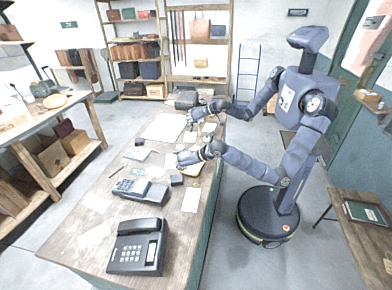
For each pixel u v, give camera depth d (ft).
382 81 4.659
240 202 5.167
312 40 2.190
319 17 8.776
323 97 2.181
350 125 5.800
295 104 2.770
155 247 1.955
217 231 5.363
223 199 6.294
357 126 5.489
